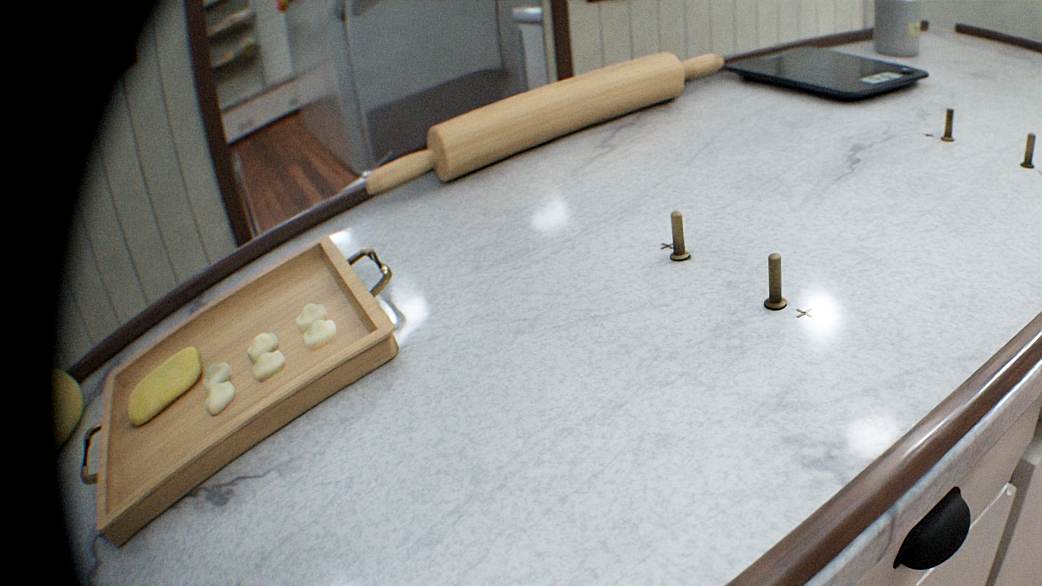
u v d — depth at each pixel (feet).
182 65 2.961
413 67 10.382
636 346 1.276
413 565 0.866
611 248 1.572
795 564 0.835
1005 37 3.646
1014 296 1.429
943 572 1.743
